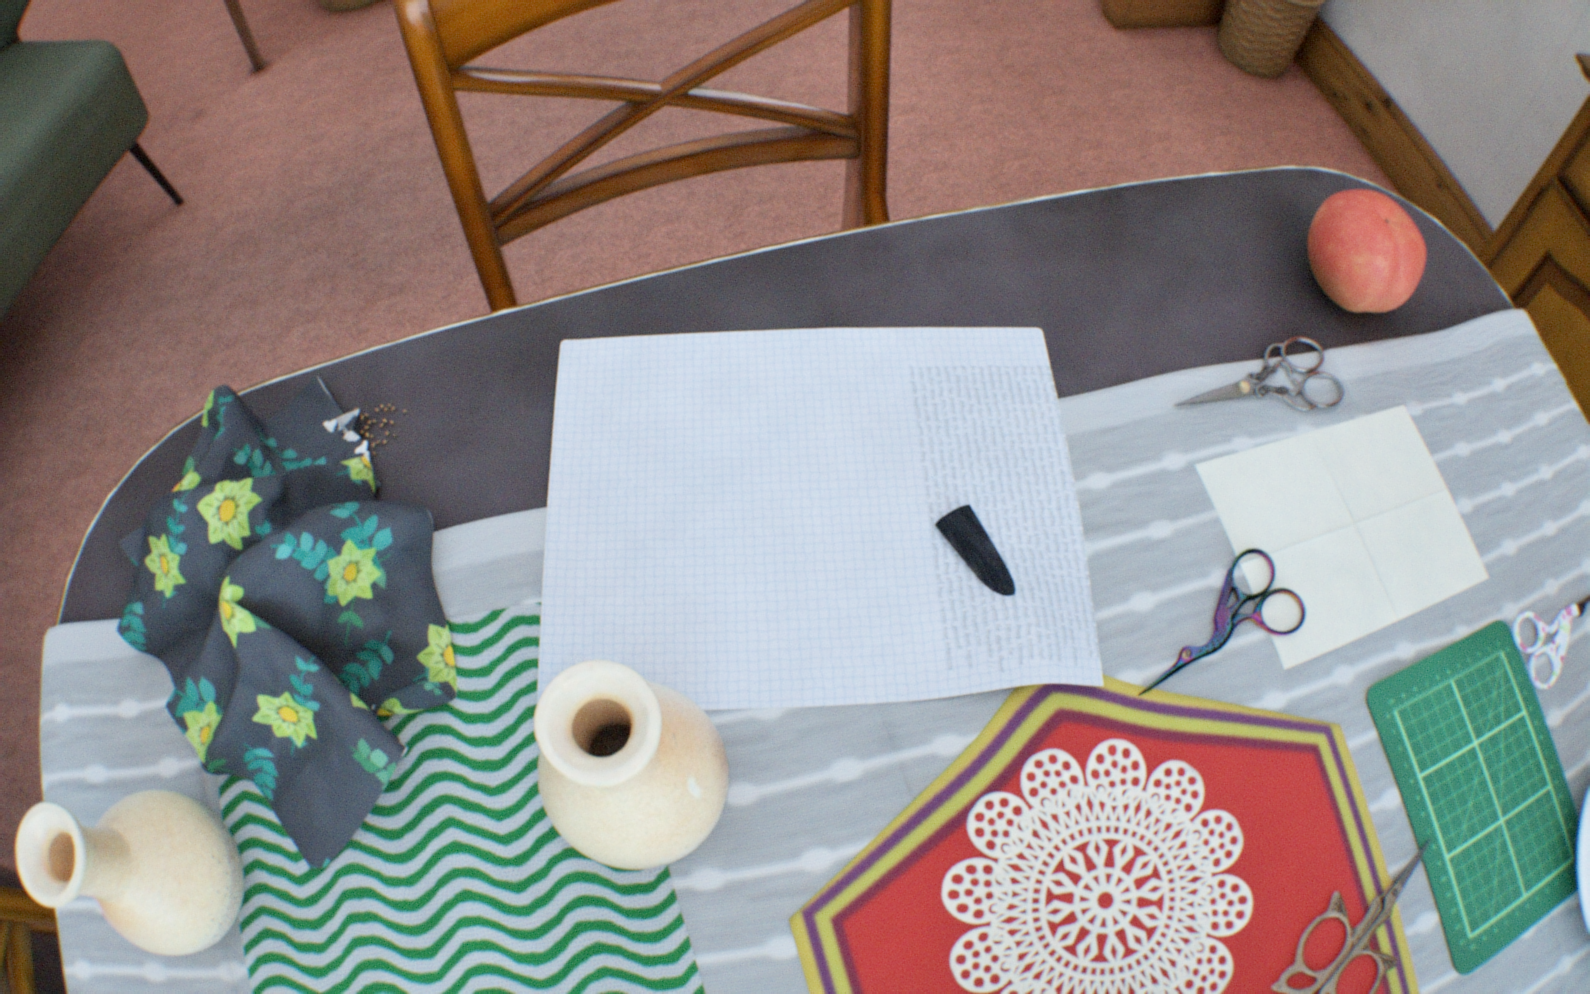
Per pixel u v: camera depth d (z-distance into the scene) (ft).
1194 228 1.967
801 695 1.525
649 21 6.076
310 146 5.635
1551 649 1.508
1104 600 1.592
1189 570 1.614
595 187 2.851
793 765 1.479
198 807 1.289
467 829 1.426
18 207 3.927
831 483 1.684
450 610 1.586
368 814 1.431
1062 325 1.842
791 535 1.641
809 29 6.017
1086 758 1.472
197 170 5.613
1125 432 1.732
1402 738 1.457
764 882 1.400
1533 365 1.812
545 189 2.822
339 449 1.712
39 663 4.093
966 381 1.780
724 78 5.781
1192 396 1.768
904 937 1.357
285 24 6.328
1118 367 1.801
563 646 1.554
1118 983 1.309
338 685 1.357
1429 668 1.511
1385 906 1.321
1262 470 1.698
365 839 1.413
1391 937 1.308
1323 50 5.747
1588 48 3.487
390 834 1.418
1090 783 1.450
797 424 1.738
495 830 1.427
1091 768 1.461
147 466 1.718
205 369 4.868
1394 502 1.668
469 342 1.829
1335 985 1.271
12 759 3.855
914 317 1.846
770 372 1.788
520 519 1.659
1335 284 1.783
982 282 1.886
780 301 1.862
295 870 1.384
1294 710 1.498
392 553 1.534
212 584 1.475
